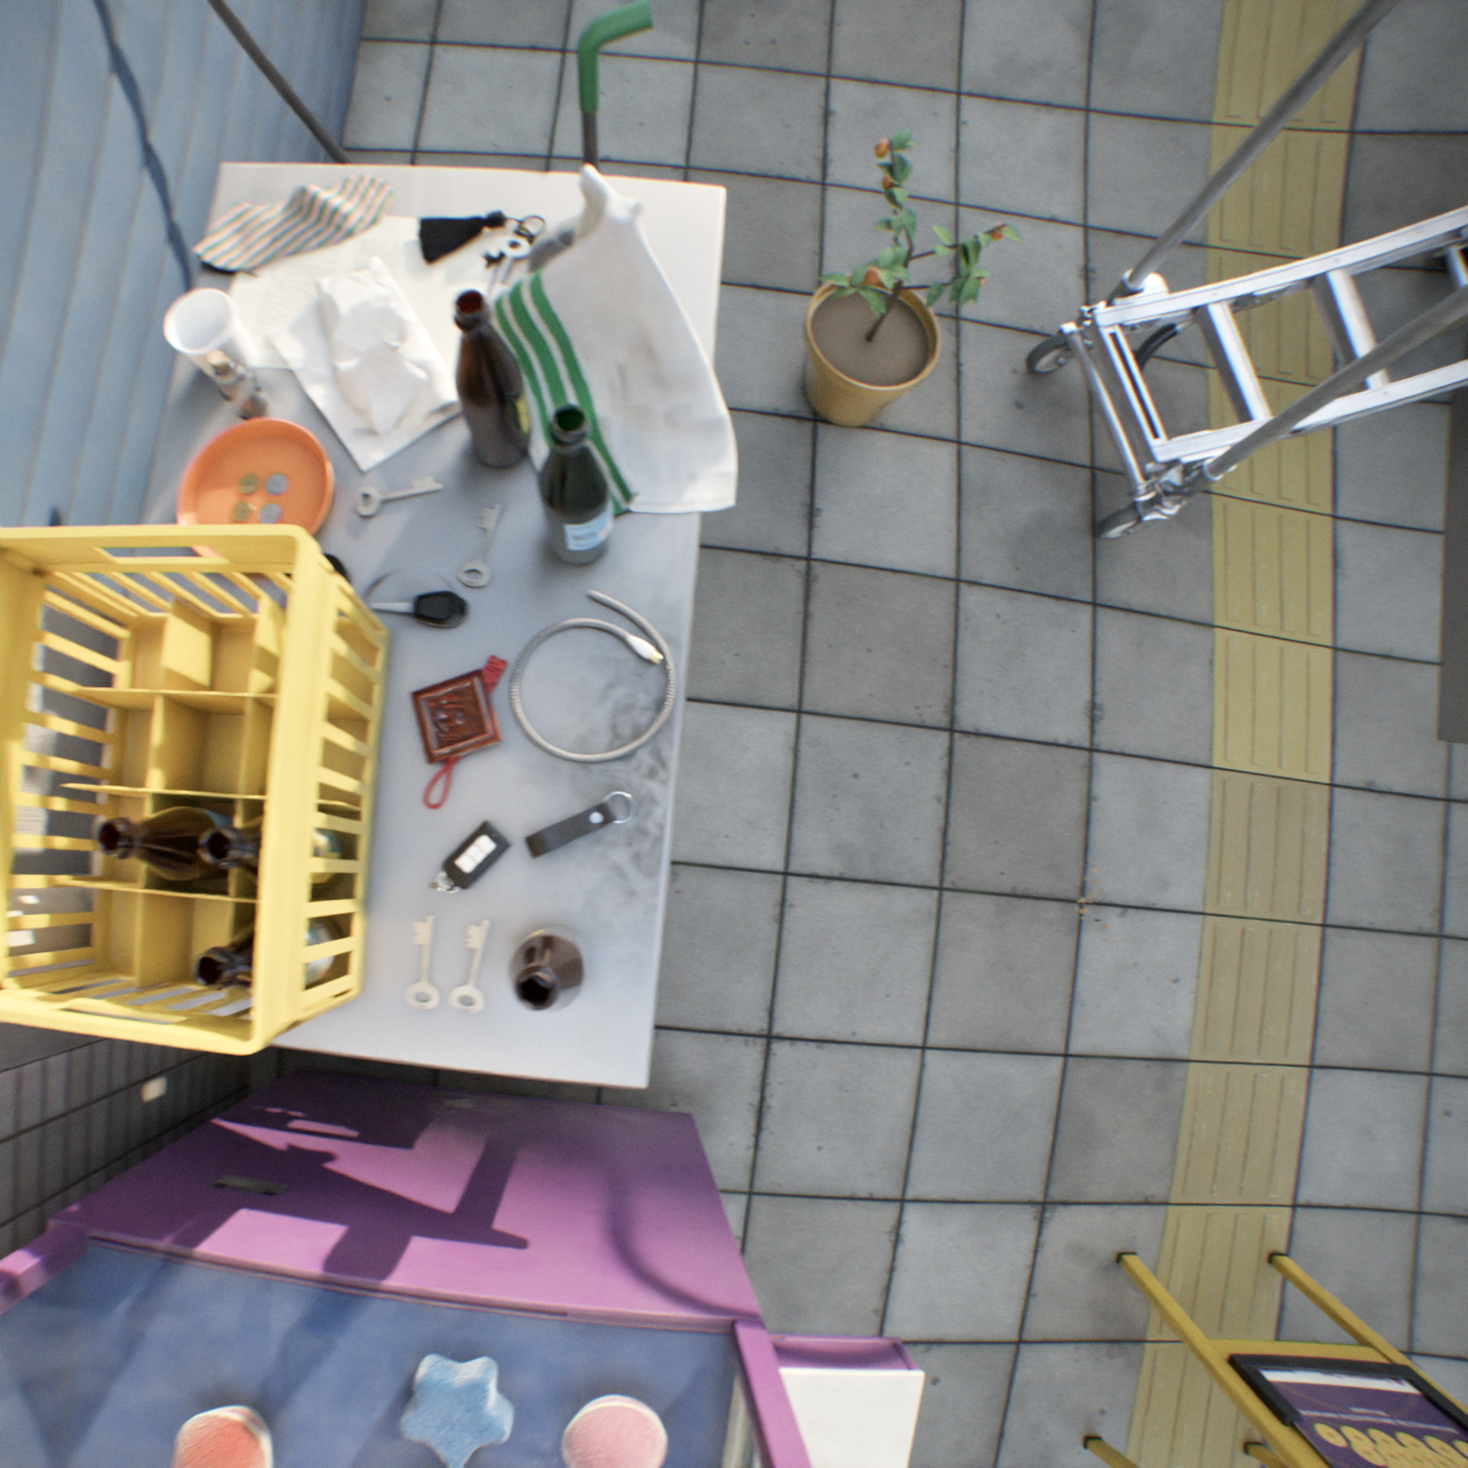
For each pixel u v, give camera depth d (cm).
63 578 68.5
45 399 92.0
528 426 80.3
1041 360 153.6
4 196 79.9
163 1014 63.5
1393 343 95.6
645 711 84.0
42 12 82.6
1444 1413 116.4
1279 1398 115.2
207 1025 61.8
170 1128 124.6
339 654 69.3
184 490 83.1
